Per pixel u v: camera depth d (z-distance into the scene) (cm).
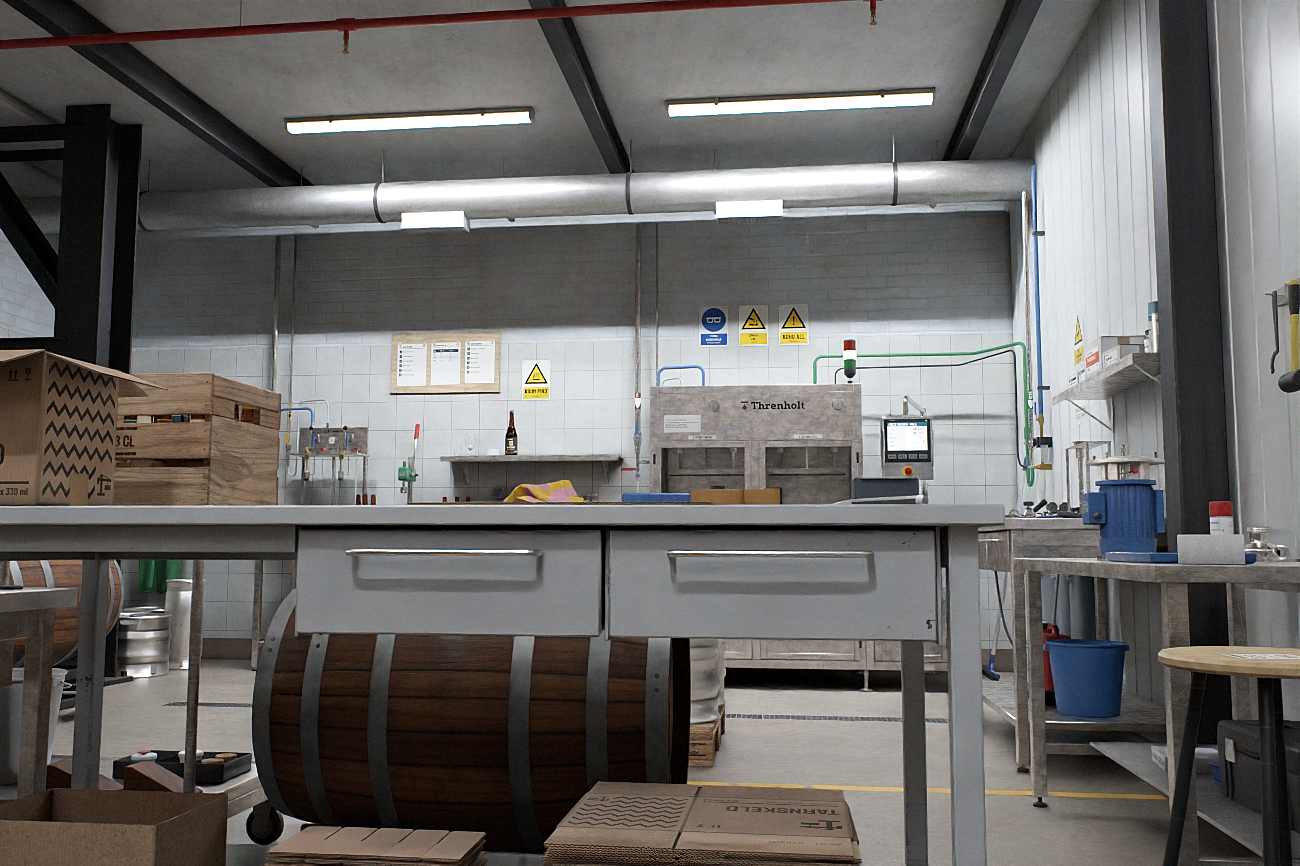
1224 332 382.6
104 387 189.1
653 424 648.1
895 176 670.4
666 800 195.2
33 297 759.7
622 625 156.3
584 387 771.1
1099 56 530.9
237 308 808.9
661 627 155.6
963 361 740.6
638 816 183.6
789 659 630.1
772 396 640.7
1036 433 672.9
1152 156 400.7
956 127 681.7
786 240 763.2
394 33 561.7
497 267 787.2
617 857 166.7
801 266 760.2
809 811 187.4
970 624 150.8
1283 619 339.1
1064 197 599.0
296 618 162.4
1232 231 374.9
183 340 811.8
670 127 686.3
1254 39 356.1
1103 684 406.7
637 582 156.6
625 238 777.6
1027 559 337.6
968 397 737.9
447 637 248.0
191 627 255.4
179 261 818.2
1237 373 371.9
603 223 780.6
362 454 753.7
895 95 627.6
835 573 153.3
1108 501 315.9
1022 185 663.2
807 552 150.5
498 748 240.4
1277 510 342.5
